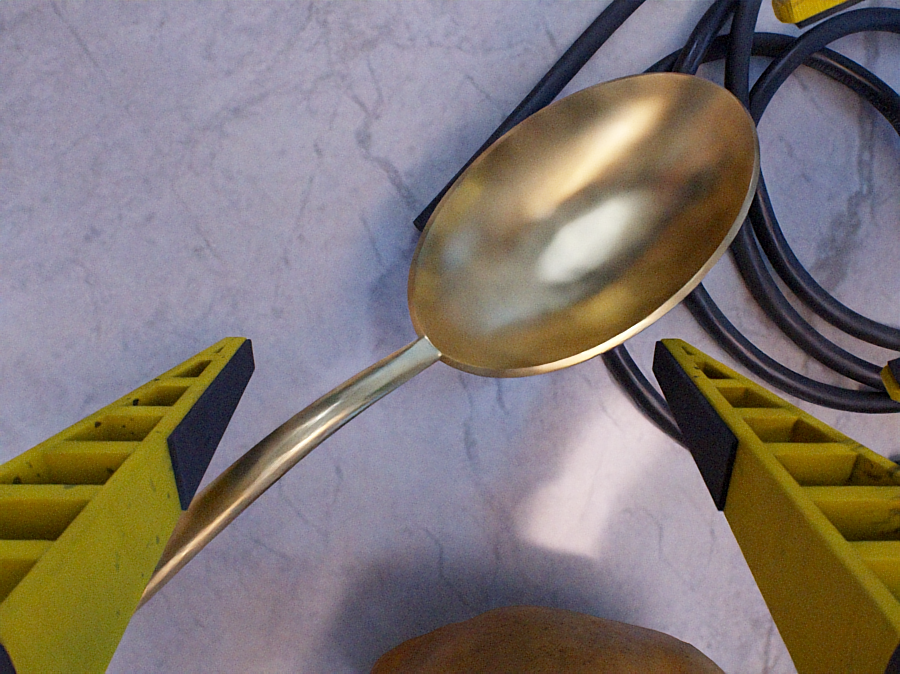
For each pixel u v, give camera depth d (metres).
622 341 0.130
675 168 0.153
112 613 0.083
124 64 0.174
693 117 0.150
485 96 0.183
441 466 0.178
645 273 0.146
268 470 0.116
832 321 0.186
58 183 0.171
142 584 0.091
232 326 0.174
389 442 0.177
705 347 0.186
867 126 0.194
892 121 0.190
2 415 0.167
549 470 0.181
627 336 0.130
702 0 0.191
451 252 0.145
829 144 0.193
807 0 0.084
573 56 0.180
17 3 0.172
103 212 0.172
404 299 0.179
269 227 0.176
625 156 0.156
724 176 0.145
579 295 0.149
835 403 0.184
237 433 0.173
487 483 0.179
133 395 0.111
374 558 0.175
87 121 0.173
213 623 0.170
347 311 0.177
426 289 0.139
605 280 0.149
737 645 0.184
